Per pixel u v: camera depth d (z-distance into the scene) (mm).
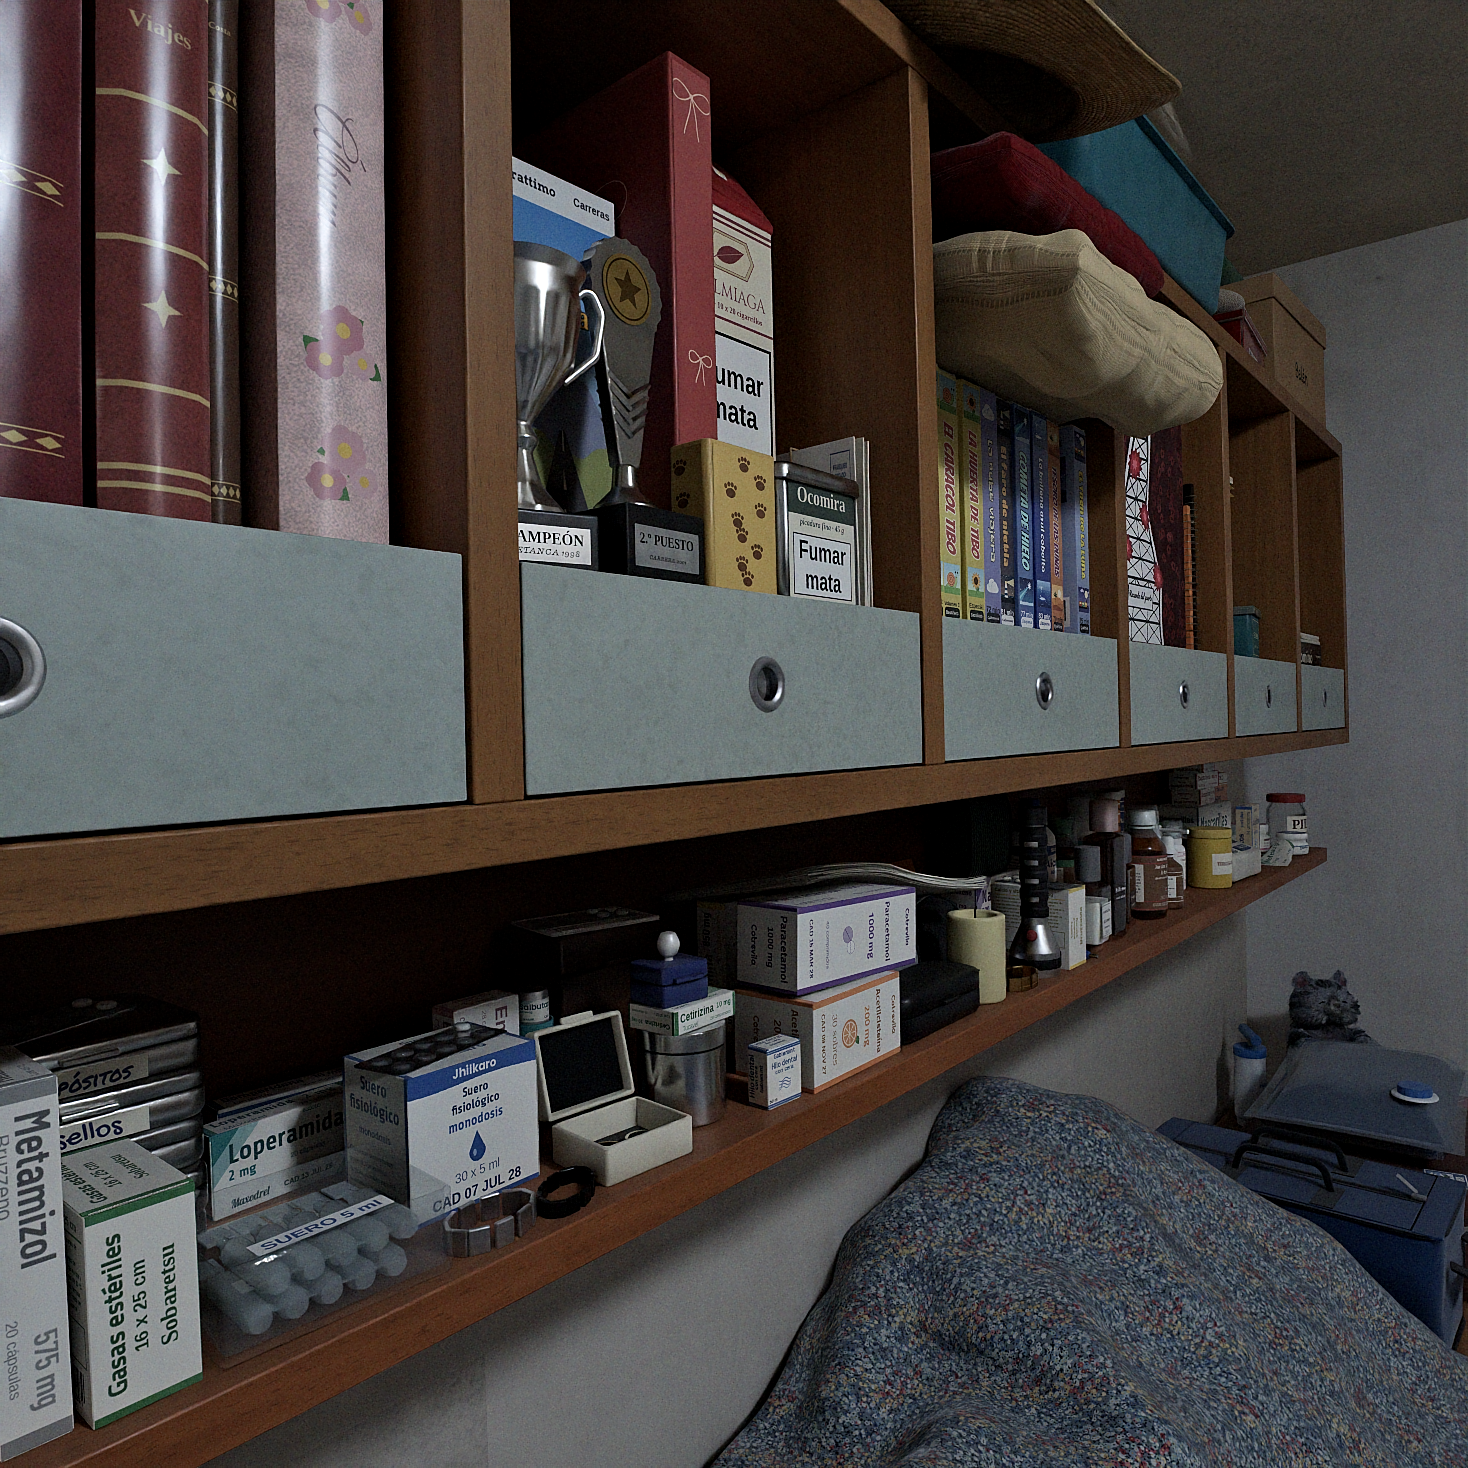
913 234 719
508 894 754
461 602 435
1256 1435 906
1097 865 1113
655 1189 569
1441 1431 1067
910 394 723
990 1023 871
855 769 686
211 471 417
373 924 672
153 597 342
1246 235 2083
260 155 428
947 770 740
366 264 442
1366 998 2151
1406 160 1794
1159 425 882
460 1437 737
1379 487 2121
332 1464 662
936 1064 802
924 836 1202
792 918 713
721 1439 950
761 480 638
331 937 650
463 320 437
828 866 773
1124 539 1017
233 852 359
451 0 440
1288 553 1574
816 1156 1068
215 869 354
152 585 342
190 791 351
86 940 544
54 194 351
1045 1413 869
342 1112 593
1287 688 1524
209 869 353
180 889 346
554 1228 519
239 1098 586
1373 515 2129
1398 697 2106
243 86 438
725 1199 960
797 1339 1020
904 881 862
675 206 637
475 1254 493
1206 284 1212
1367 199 1934
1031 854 1010
